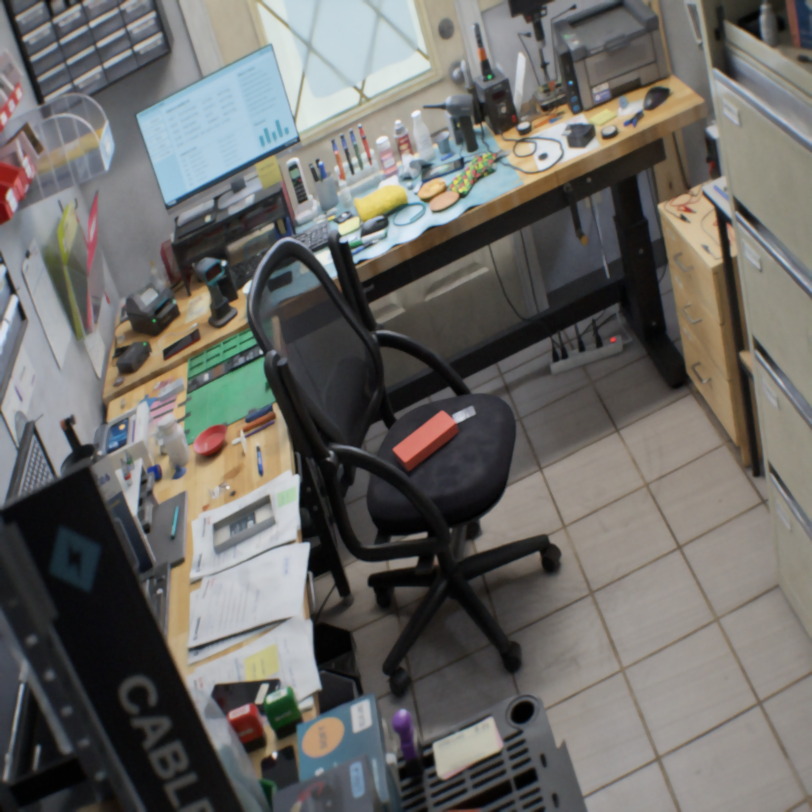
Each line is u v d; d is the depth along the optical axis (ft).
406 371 14.514
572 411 12.791
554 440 12.510
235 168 11.937
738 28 7.122
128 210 12.991
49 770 5.570
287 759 6.344
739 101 7.180
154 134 11.643
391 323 14.224
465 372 13.525
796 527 8.544
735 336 10.077
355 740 5.236
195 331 11.301
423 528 9.817
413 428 10.503
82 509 3.132
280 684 6.879
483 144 12.164
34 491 3.085
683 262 10.896
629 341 13.312
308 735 5.378
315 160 12.309
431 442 10.028
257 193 12.095
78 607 3.253
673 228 10.881
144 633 3.324
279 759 6.367
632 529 10.903
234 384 10.221
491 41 12.943
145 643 3.339
